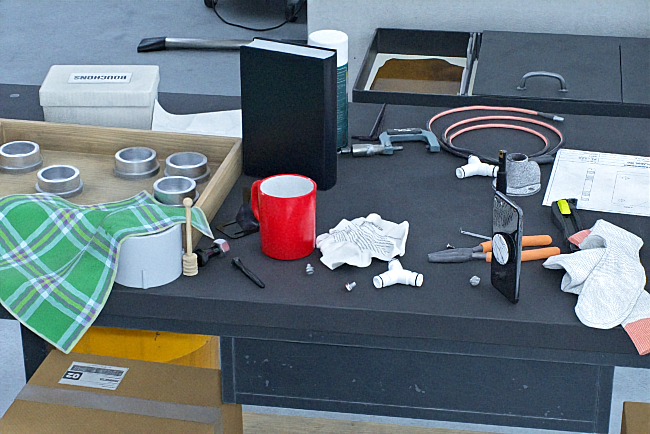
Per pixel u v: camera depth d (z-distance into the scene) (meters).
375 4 4.125
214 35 5.379
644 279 2.036
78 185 2.294
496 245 1.995
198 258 2.091
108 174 2.358
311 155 2.295
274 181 2.134
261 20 5.520
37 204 2.156
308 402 2.215
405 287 2.044
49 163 2.395
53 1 5.724
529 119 2.543
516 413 2.168
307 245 2.112
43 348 2.854
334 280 2.062
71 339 2.059
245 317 2.028
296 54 2.237
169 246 2.037
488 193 2.302
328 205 2.268
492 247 2.021
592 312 1.964
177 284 2.054
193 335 3.094
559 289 2.037
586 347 1.968
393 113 2.583
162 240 2.025
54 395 2.548
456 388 2.166
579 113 3.649
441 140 2.481
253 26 5.462
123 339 3.027
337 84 2.380
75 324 2.050
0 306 2.081
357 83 3.768
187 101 2.636
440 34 4.096
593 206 2.258
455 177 2.354
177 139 2.383
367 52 3.946
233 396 2.230
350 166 2.392
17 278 2.066
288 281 2.060
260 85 2.285
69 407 2.517
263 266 2.099
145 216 2.065
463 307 1.995
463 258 2.101
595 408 2.145
